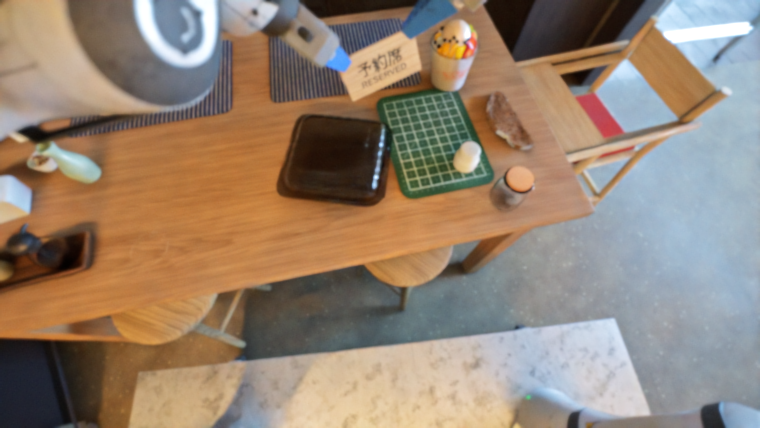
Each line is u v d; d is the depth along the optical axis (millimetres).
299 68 828
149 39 162
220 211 655
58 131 242
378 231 639
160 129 744
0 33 164
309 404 655
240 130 744
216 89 795
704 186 1516
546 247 1378
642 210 1458
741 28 1693
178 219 647
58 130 241
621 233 1408
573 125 870
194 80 192
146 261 609
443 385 671
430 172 695
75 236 613
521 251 1370
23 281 584
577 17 1516
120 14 150
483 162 707
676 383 1155
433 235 636
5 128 201
